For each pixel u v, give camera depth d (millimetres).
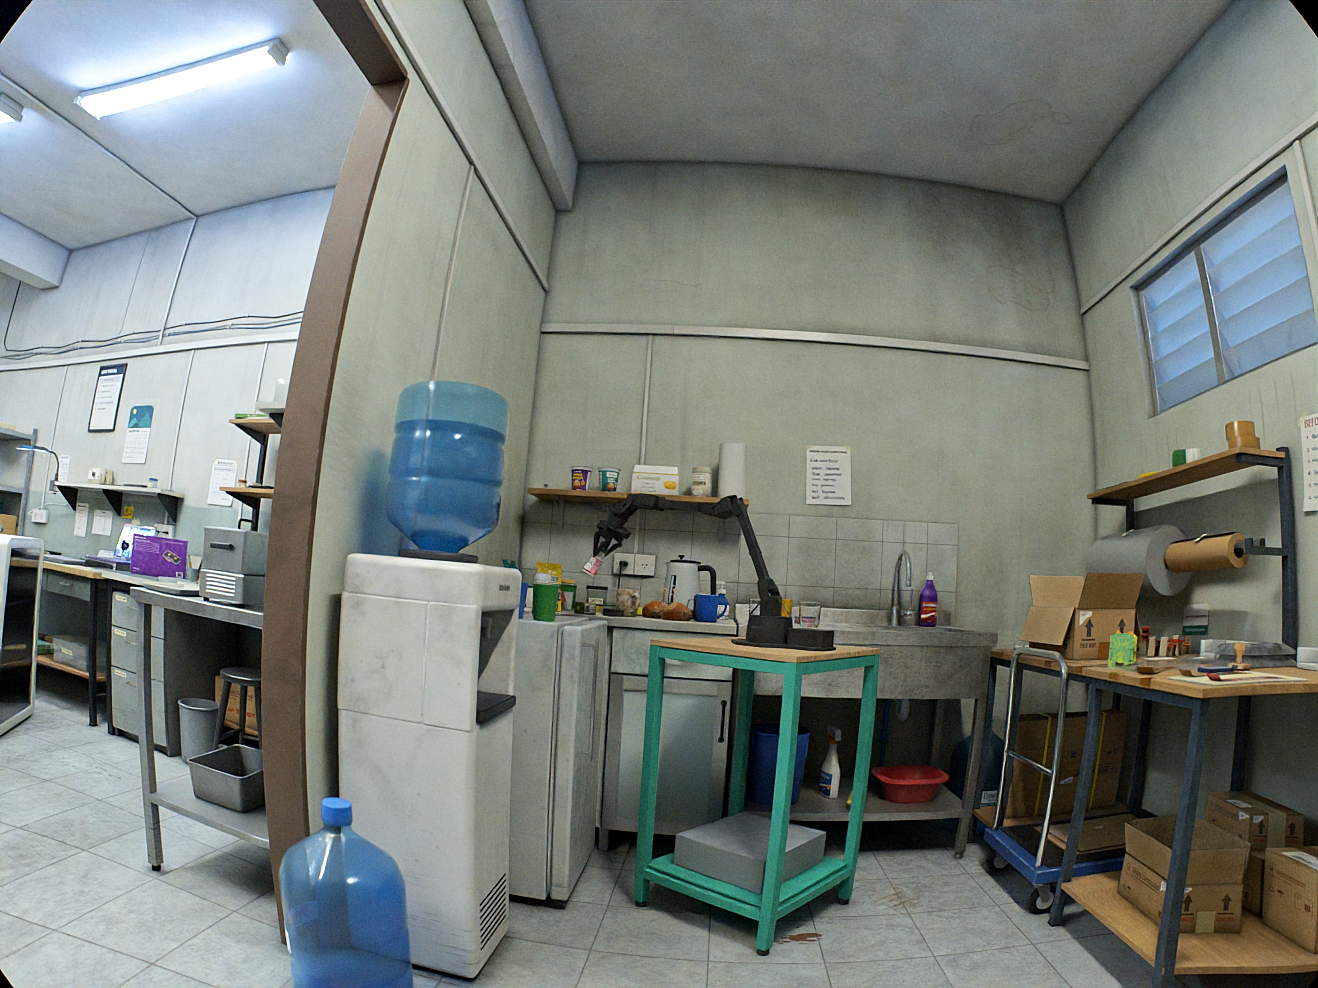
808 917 1765
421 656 1375
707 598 2414
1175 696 1188
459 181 1989
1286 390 1471
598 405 3053
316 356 1403
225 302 3346
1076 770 2156
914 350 2959
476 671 1373
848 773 2755
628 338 3081
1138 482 2059
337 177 3270
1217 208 1712
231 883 1462
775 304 3042
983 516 2840
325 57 2247
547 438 3055
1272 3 1407
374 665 1382
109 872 1308
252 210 3421
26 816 1474
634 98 2690
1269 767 1429
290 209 3383
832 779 2415
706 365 3033
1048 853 1709
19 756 1865
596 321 3105
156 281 3449
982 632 2247
